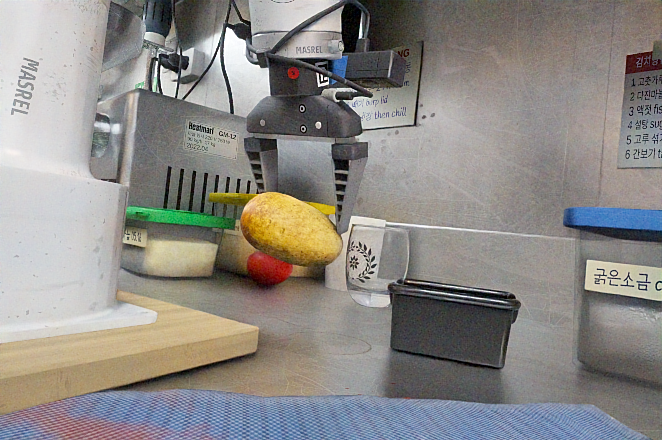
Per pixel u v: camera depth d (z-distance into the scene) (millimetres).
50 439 150
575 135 539
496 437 191
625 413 245
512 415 219
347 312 465
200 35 1253
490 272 587
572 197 536
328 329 377
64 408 173
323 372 263
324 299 533
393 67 423
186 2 1338
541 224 560
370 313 473
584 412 231
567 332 483
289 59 360
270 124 427
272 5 364
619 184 503
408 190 708
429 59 701
